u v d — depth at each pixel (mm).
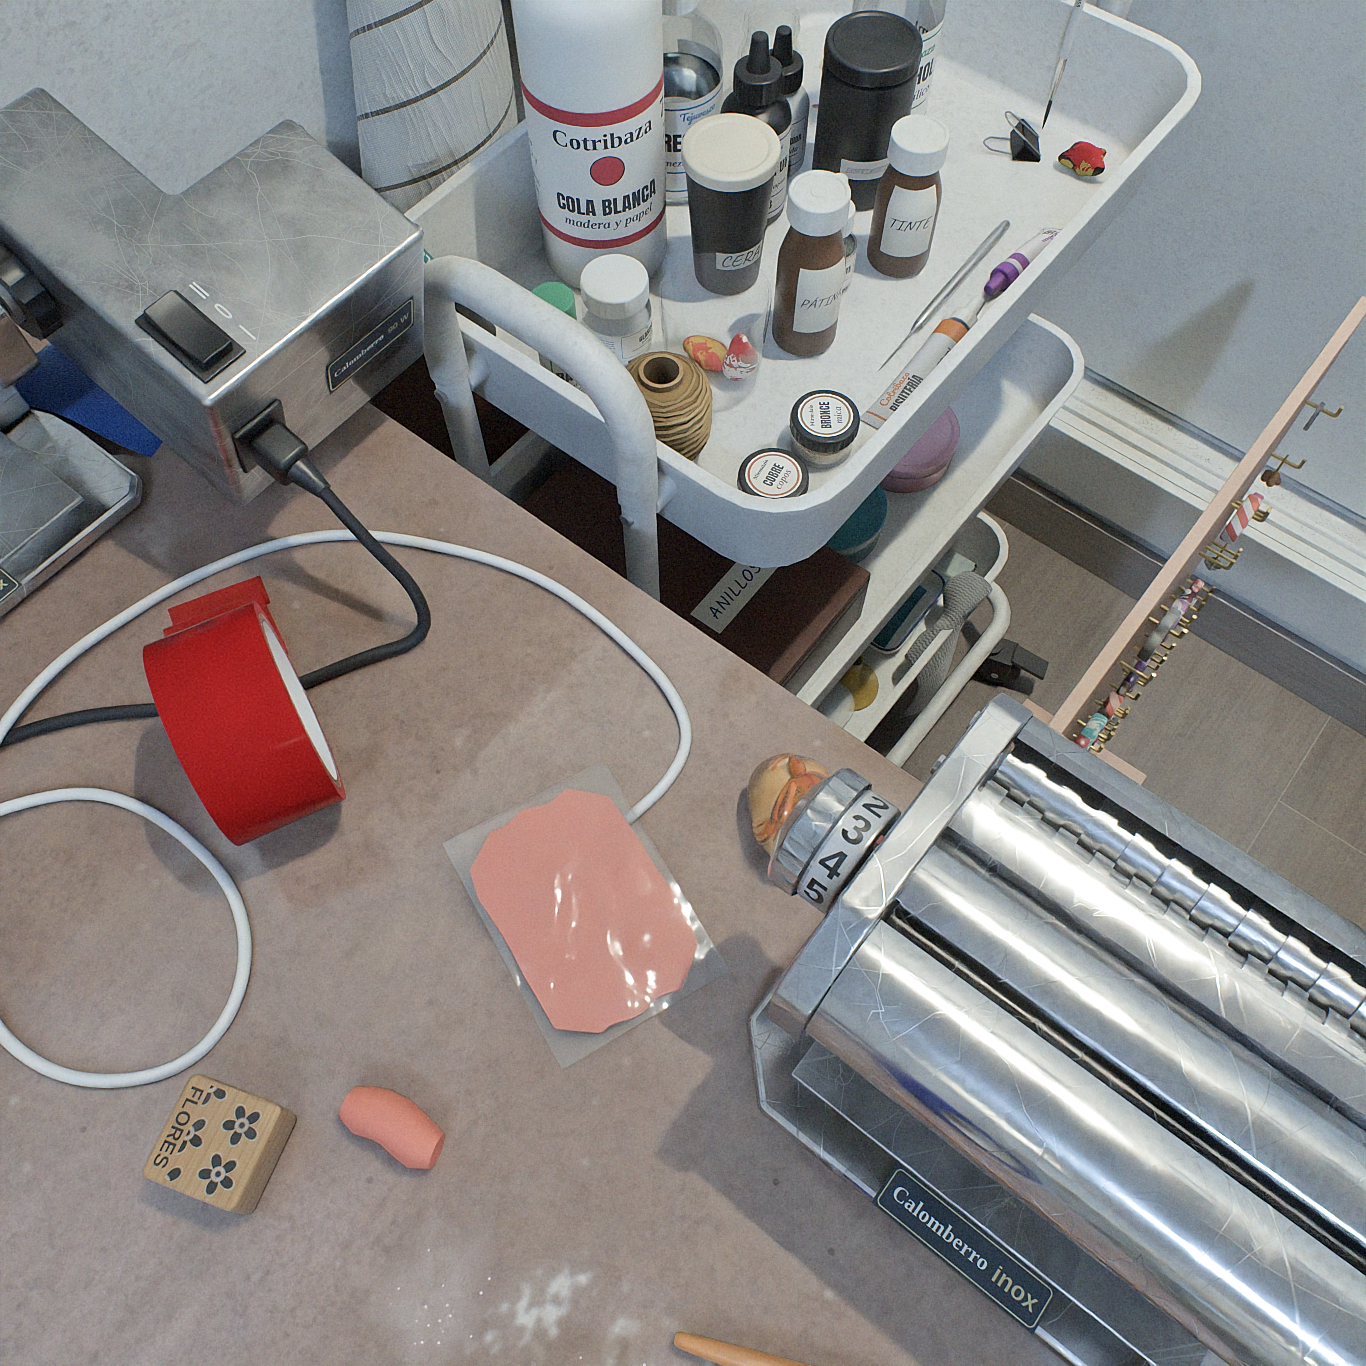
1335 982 335
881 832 351
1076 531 1376
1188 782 1289
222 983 455
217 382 447
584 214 690
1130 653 836
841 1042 333
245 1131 407
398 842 480
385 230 481
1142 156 697
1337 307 1060
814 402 672
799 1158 425
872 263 749
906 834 339
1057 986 328
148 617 529
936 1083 320
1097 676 623
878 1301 404
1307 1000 333
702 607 854
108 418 570
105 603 532
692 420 640
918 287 747
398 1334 401
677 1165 424
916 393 617
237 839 442
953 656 1361
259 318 458
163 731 503
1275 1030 323
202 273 460
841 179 640
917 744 1211
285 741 425
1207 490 1242
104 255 454
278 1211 418
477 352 659
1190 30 973
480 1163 425
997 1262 397
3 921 466
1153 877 353
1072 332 1270
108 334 459
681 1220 416
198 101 699
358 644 522
